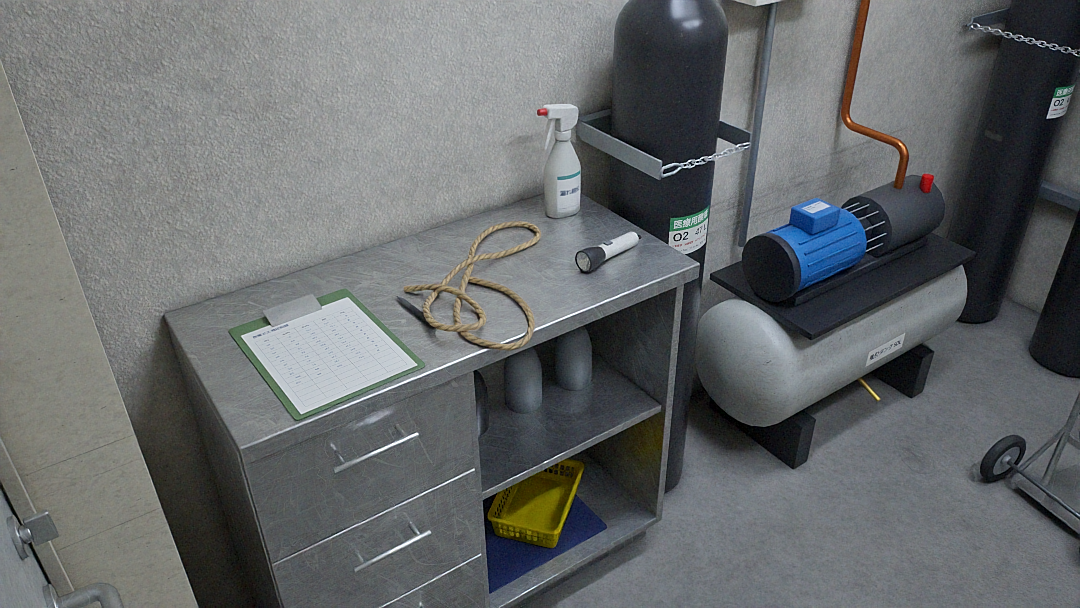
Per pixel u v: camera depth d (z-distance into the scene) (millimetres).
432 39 1618
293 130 1542
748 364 2195
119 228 1443
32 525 790
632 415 1886
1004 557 2126
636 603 2032
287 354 1436
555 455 1784
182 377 1638
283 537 1402
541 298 1577
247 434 1274
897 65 2515
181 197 1480
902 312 2369
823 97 2381
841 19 2274
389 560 1577
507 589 1927
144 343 1562
